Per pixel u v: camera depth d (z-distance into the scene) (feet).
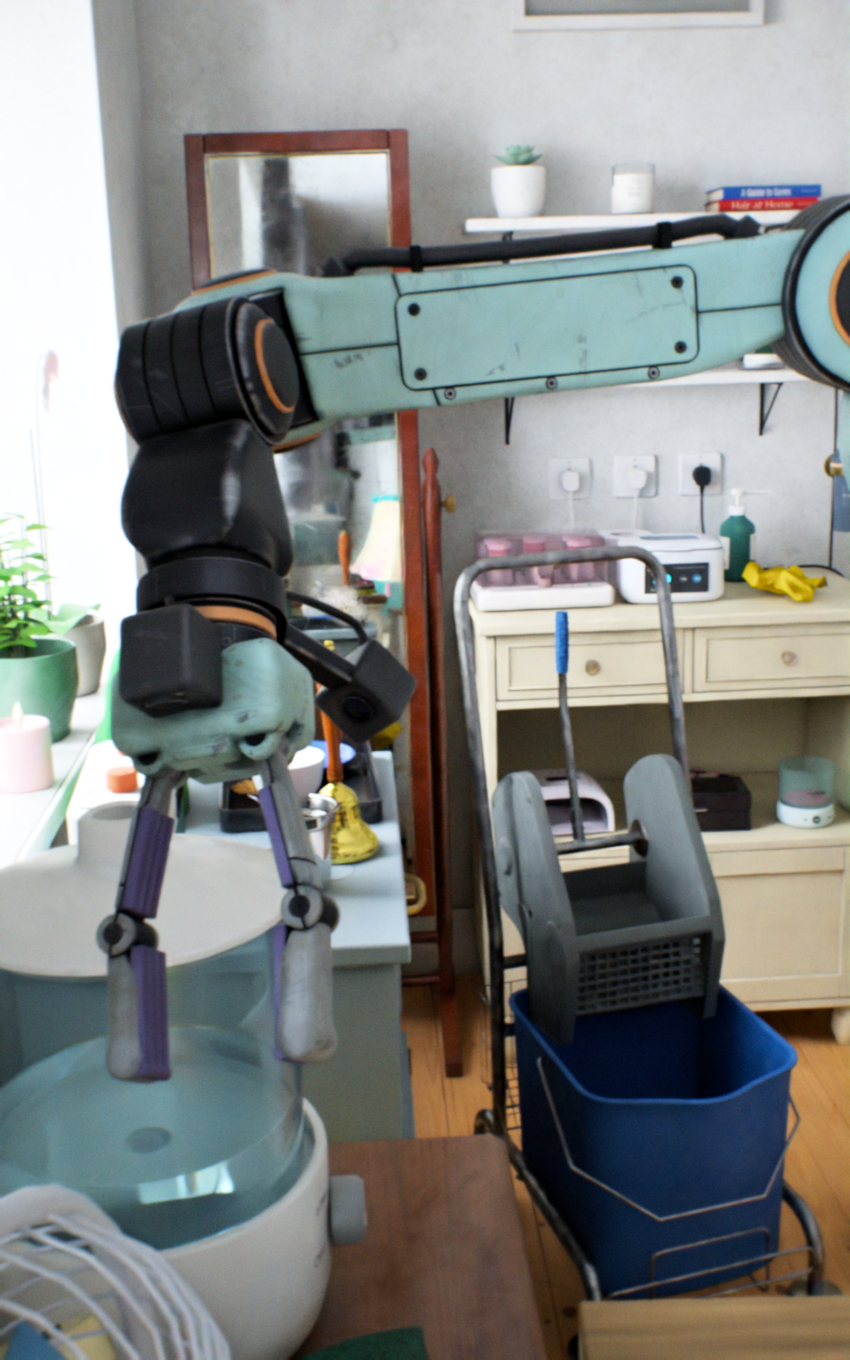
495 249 1.630
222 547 1.419
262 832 5.477
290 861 1.312
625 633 8.182
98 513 7.603
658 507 9.428
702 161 8.927
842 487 9.120
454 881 9.970
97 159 7.186
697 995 6.596
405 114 8.762
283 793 1.344
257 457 1.473
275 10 8.581
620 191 8.589
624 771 9.746
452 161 8.842
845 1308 2.736
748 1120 6.000
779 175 8.973
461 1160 2.969
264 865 2.398
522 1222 7.309
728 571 9.051
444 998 9.184
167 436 1.488
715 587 8.446
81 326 7.372
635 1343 2.661
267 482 1.488
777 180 8.980
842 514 9.164
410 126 8.780
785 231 1.677
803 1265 6.919
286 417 1.539
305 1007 1.263
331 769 5.162
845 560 9.586
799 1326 2.692
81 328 7.375
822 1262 6.226
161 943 2.125
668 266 1.623
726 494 9.434
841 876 8.638
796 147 8.939
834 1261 6.941
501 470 9.311
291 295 1.625
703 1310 2.742
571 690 8.244
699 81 8.814
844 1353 2.619
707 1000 6.601
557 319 1.637
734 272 1.624
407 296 1.628
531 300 1.631
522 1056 6.669
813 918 8.693
